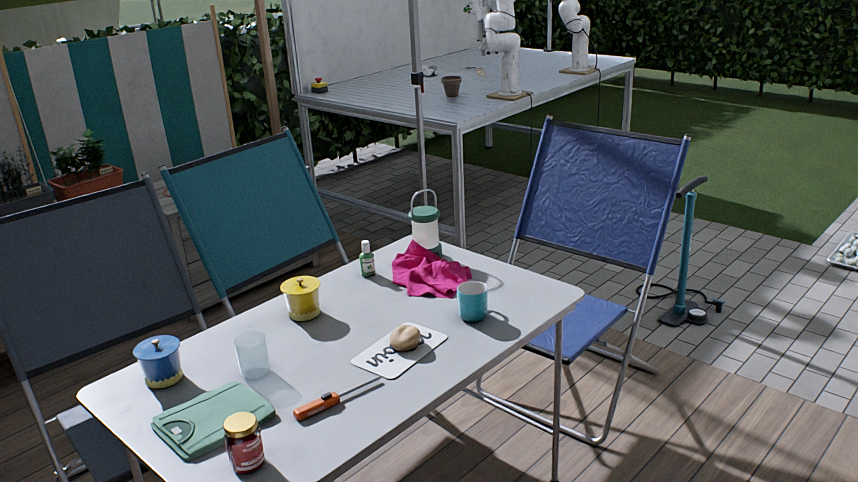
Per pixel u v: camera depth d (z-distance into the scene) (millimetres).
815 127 5817
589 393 2781
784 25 6322
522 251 3965
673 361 2944
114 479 1828
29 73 3291
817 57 6225
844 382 2753
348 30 4385
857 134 5597
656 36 7168
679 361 2942
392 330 1931
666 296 3434
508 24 3727
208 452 1517
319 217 2806
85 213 2226
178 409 1627
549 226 2705
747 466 2373
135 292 2268
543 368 2948
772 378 2803
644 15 7180
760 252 3807
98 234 2237
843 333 3062
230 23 4540
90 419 2062
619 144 2578
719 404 2676
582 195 2640
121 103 3651
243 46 4335
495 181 5009
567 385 2835
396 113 3692
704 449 2460
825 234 3969
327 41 4295
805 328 3115
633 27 7303
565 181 2687
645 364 2686
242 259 2542
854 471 2321
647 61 7323
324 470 1451
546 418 2623
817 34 6104
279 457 1493
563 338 2333
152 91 3758
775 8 6285
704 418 2608
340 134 5128
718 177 4868
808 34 6150
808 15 6102
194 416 1599
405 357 1803
